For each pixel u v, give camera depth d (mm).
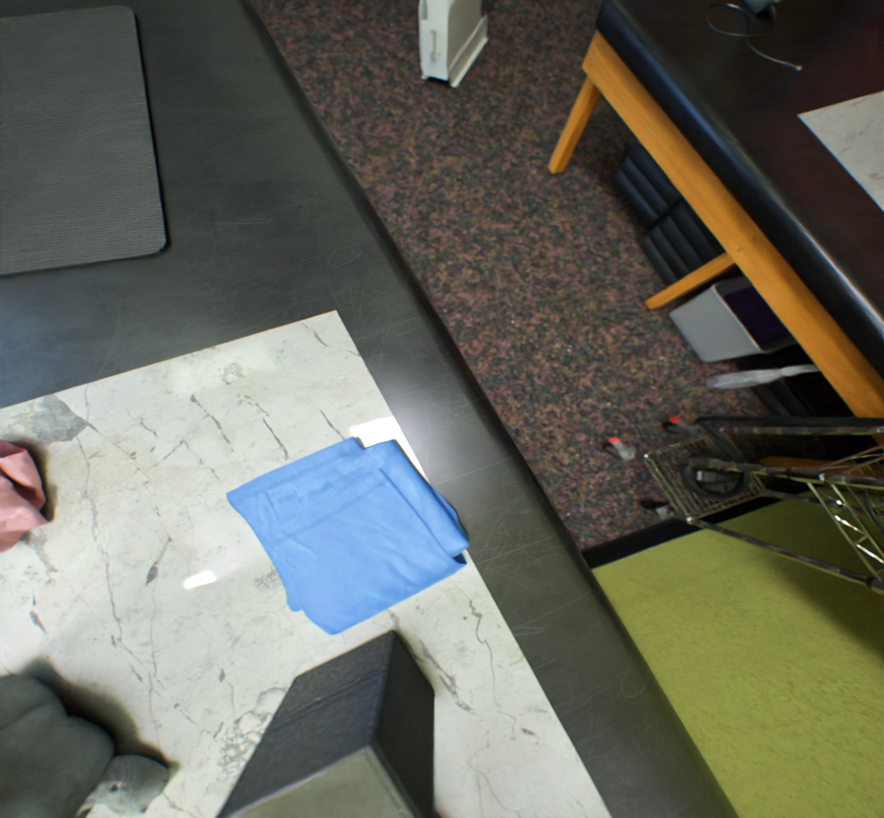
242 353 277
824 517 769
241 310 284
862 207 615
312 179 310
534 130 1222
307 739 171
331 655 237
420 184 1178
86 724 217
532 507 261
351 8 1318
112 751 216
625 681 239
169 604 243
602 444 1008
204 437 264
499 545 253
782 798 341
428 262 1124
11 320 281
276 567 244
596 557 909
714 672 493
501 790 224
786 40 683
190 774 224
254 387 272
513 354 1069
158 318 282
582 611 247
